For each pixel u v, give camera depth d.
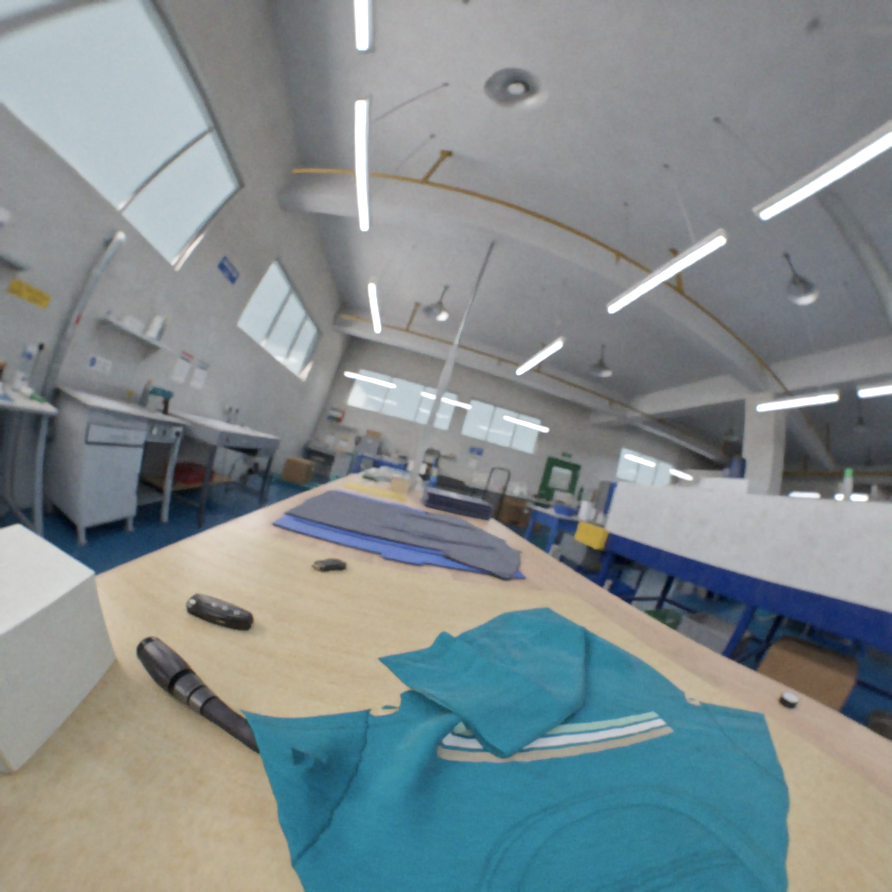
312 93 0.857
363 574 0.484
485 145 1.685
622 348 4.888
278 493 3.874
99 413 0.798
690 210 1.623
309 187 2.062
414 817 0.057
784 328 2.302
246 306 2.709
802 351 2.395
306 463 4.726
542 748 0.146
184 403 2.243
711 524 1.403
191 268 1.568
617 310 3.854
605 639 0.389
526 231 2.468
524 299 4.350
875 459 2.727
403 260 3.960
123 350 1.208
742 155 0.640
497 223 2.413
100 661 0.053
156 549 1.183
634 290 1.754
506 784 0.099
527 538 3.701
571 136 1.330
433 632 0.349
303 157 1.827
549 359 6.357
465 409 8.078
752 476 3.278
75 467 0.671
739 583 1.048
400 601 0.420
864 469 3.286
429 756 0.120
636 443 9.129
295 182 2.028
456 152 1.831
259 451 2.654
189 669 0.106
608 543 2.279
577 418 8.714
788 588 0.724
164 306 1.482
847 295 0.980
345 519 0.793
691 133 0.730
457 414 8.032
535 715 0.186
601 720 0.183
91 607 0.066
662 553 1.701
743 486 1.669
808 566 0.658
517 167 1.910
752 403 3.501
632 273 2.703
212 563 0.318
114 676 0.057
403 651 0.287
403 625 0.348
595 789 0.081
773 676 0.591
